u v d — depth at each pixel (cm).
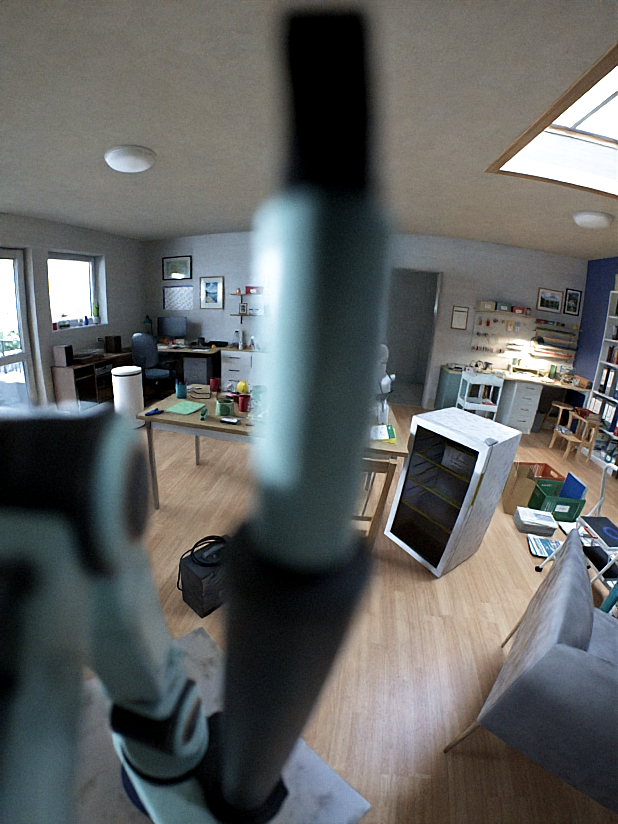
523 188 167.6
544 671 46.5
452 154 153.0
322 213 5.6
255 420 193.1
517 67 65.8
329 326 6.3
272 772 13.7
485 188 188.9
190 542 194.5
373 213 5.5
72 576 8.8
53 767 5.4
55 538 8.6
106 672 16.4
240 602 8.8
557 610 55.2
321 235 5.8
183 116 146.2
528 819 37.2
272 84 115.4
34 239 323.6
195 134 168.4
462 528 140.2
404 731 80.8
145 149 182.7
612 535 102.3
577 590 58.4
